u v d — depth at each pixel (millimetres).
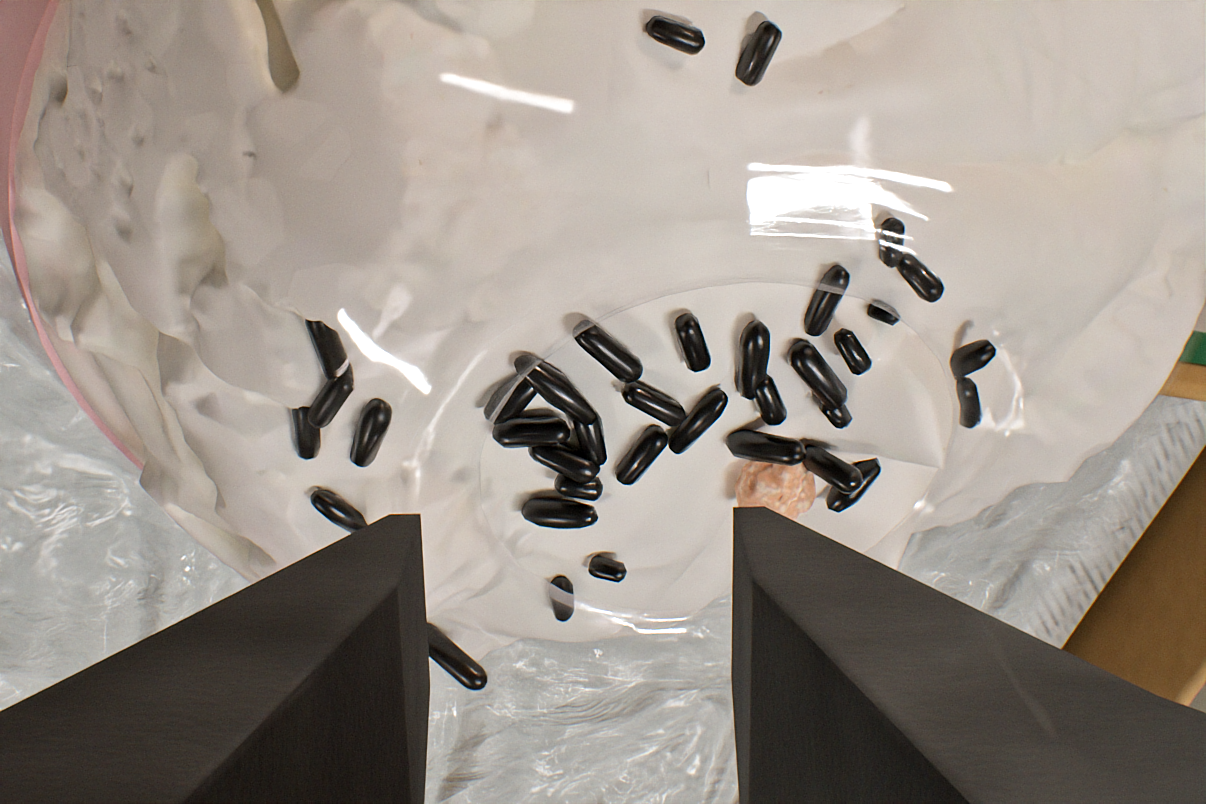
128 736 90
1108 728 87
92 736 90
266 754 92
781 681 108
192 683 97
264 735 92
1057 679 94
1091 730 87
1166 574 382
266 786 93
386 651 111
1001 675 95
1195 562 375
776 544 119
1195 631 371
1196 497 377
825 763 100
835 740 98
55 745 89
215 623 107
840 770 98
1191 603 374
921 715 90
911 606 106
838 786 98
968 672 95
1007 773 83
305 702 98
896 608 106
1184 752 84
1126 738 86
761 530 123
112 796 83
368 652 108
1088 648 399
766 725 112
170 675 98
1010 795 80
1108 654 393
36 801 82
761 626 111
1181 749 84
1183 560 378
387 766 113
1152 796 79
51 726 91
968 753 85
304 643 103
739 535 123
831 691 99
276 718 94
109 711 93
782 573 113
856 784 95
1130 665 387
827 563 115
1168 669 376
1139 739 86
